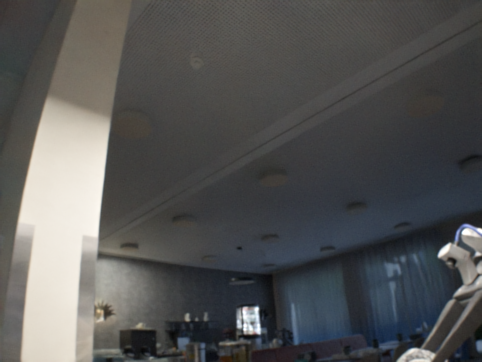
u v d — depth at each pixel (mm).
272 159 4309
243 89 3073
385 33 2525
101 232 6530
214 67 2792
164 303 8503
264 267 10194
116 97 3026
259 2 2238
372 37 2556
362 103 3353
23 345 628
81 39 1026
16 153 1194
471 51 2680
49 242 754
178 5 2208
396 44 2625
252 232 7103
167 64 2723
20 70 2562
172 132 3615
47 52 1374
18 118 1675
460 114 3589
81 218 834
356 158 4429
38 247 732
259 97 3191
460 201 6433
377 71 2925
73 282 760
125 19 1199
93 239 835
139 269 8390
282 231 7190
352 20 2400
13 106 2506
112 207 5392
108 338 7163
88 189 876
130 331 7027
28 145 921
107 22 1131
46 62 1245
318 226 7067
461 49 2662
